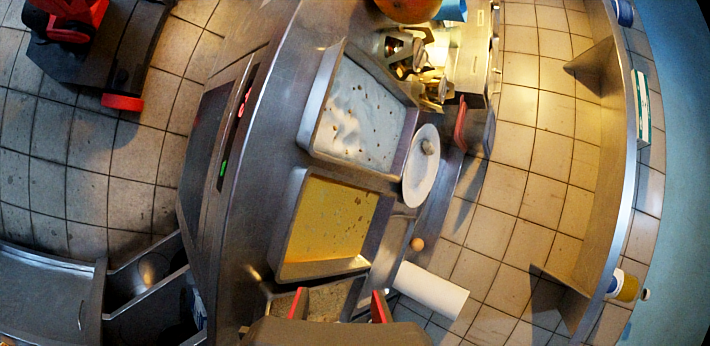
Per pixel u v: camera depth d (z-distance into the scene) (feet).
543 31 1.695
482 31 1.632
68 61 0.838
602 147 1.192
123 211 2.198
